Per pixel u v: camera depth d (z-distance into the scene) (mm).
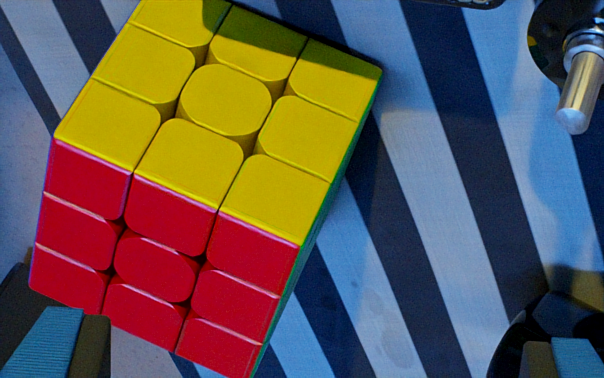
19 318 520
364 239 386
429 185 364
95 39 367
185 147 312
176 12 335
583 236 359
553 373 106
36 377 100
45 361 102
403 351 414
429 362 414
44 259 337
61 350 104
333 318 414
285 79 332
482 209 364
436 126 349
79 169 310
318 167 317
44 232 330
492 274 379
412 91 344
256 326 328
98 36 366
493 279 380
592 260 364
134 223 317
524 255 370
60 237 329
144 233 318
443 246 378
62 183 316
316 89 331
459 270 382
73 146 307
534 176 350
